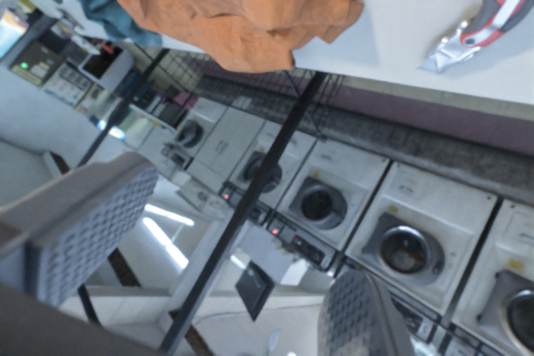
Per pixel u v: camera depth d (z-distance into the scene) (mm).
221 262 740
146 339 2601
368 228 1823
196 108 3481
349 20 267
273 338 2559
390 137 1895
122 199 77
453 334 1339
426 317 1419
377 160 1998
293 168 2345
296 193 2218
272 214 2175
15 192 3880
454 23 222
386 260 1665
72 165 6561
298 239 2018
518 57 217
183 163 3097
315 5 255
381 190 1885
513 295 1300
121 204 78
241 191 2494
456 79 271
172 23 453
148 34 681
